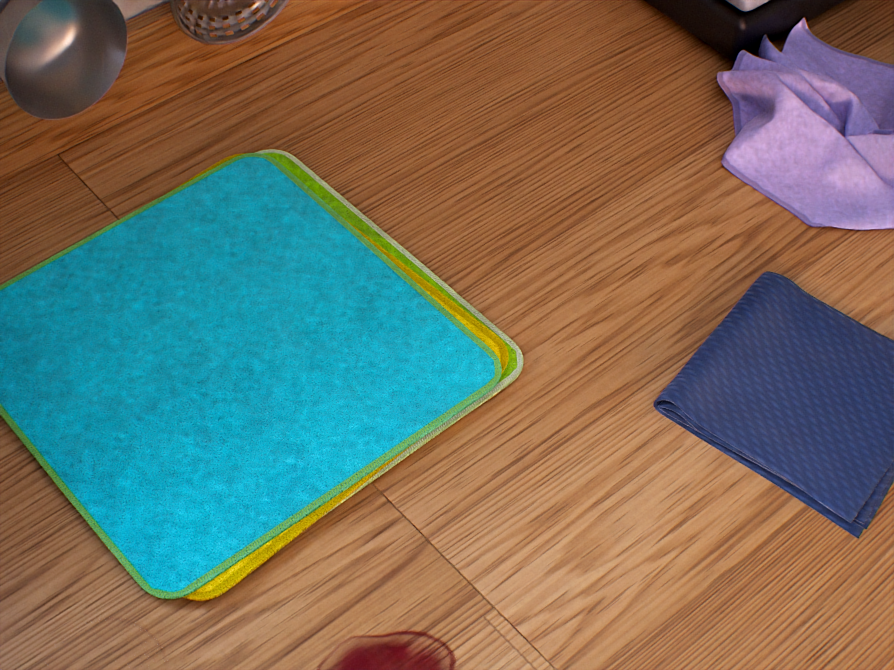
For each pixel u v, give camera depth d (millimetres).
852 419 848
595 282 916
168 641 739
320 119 1003
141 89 985
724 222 957
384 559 778
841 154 985
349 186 961
